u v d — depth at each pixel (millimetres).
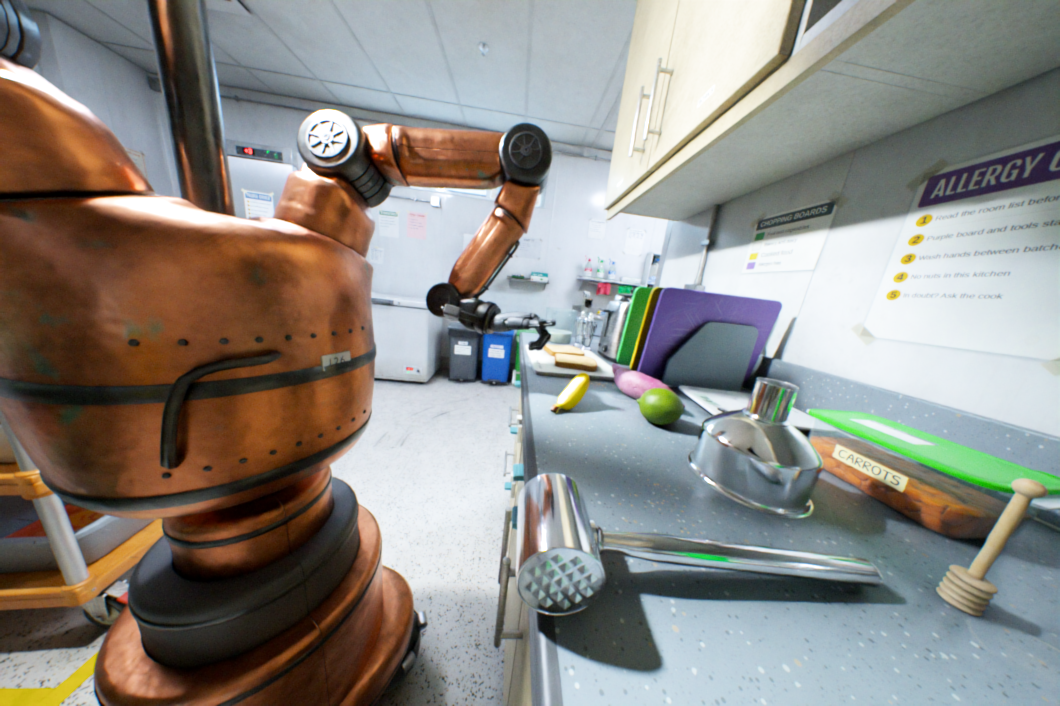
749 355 666
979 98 410
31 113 237
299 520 489
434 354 3054
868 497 333
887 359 488
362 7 1679
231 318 304
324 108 2728
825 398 556
